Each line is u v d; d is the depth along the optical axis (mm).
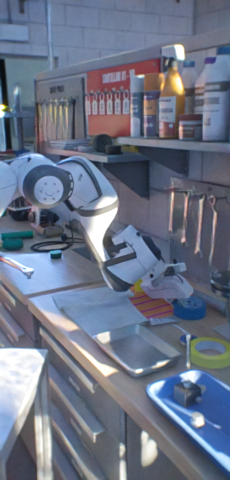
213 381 1062
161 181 1865
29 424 1958
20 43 4788
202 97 1417
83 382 1369
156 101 1493
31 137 6984
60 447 1636
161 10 5493
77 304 1514
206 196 1579
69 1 4945
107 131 2173
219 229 1583
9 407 1143
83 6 5029
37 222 2608
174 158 1678
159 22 5512
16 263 1853
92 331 1370
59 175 1072
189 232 1731
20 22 4747
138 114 1575
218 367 1169
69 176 1116
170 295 1465
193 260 1733
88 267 1951
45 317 1486
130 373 1135
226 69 1205
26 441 2034
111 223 2290
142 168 1927
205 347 1262
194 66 1505
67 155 2051
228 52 1210
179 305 1456
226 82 1202
